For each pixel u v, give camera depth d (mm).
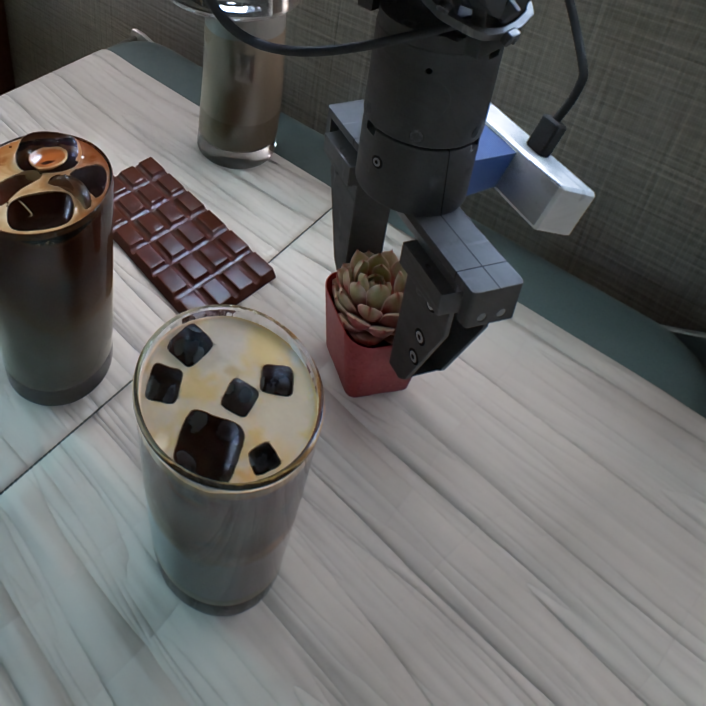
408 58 298
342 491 360
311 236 514
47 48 1122
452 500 357
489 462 373
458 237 318
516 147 345
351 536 342
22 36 1175
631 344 440
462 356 428
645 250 514
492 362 425
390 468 370
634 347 438
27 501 356
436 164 316
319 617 314
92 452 377
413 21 299
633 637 309
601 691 293
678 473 370
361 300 387
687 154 471
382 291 381
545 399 404
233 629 310
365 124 338
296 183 564
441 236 319
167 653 303
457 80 294
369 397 405
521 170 340
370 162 337
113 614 315
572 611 316
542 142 342
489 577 327
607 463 373
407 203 329
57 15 1060
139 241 498
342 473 368
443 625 311
